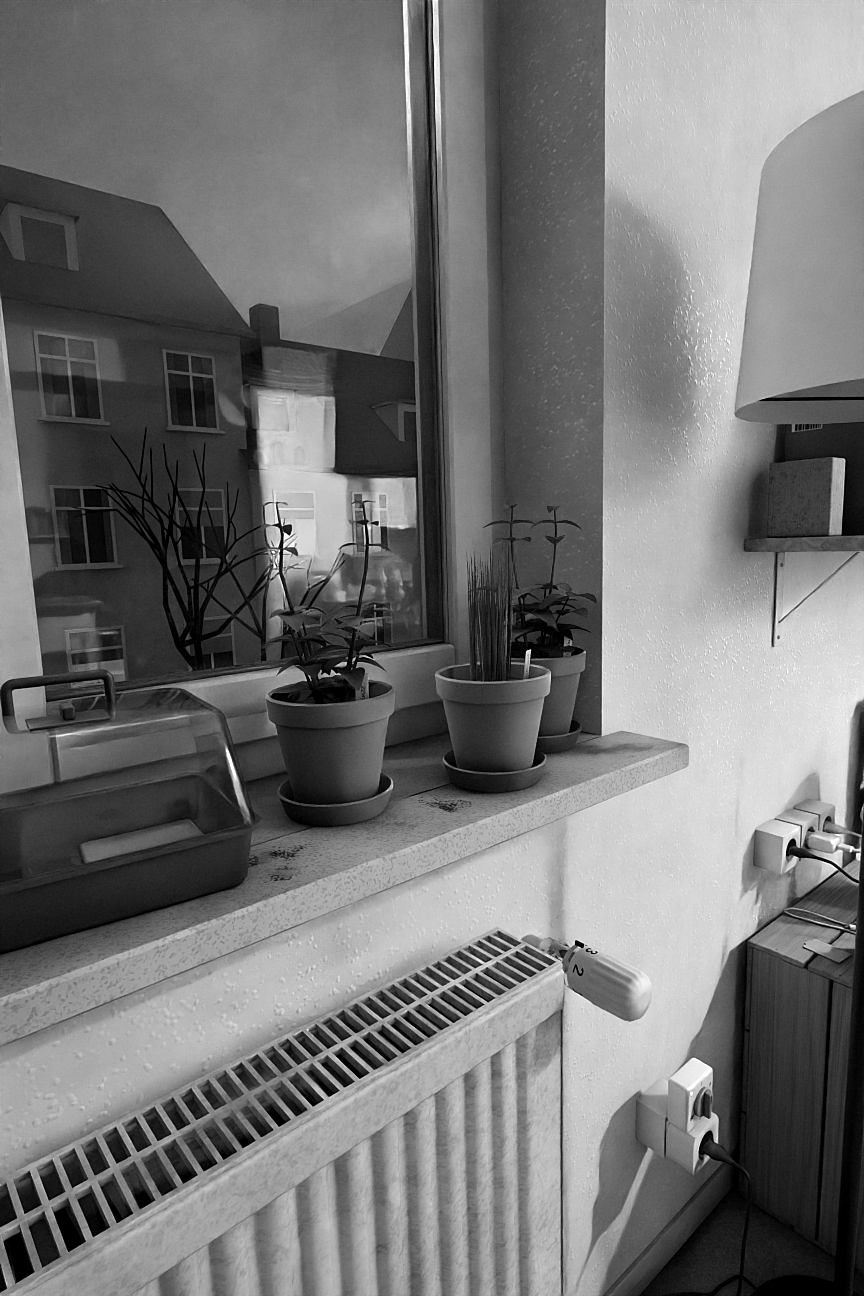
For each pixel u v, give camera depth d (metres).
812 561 1.283
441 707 0.965
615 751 0.857
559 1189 0.751
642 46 0.853
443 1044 0.612
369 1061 0.630
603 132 0.827
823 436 1.095
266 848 0.615
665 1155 1.047
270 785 0.776
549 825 0.881
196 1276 0.483
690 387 0.985
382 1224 0.590
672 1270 1.156
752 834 1.234
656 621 0.986
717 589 1.082
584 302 0.873
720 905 1.184
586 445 0.896
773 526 1.090
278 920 0.531
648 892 1.039
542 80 0.881
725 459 1.061
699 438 1.011
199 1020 0.607
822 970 1.126
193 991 0.601
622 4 0.824
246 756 0.788
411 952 0.755
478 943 0.760
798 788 1.337
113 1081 0.565
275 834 0.644
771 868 1.223
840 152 0.692
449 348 0.893
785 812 1.303
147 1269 0.458
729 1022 1.246
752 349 0.802
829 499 1.026
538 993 0.688
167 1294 0.474
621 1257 1.089
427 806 0.701
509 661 0.752
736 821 1.192
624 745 0.883
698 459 1.015
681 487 0.994
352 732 0.644
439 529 0.938
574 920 0.932
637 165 0.868
